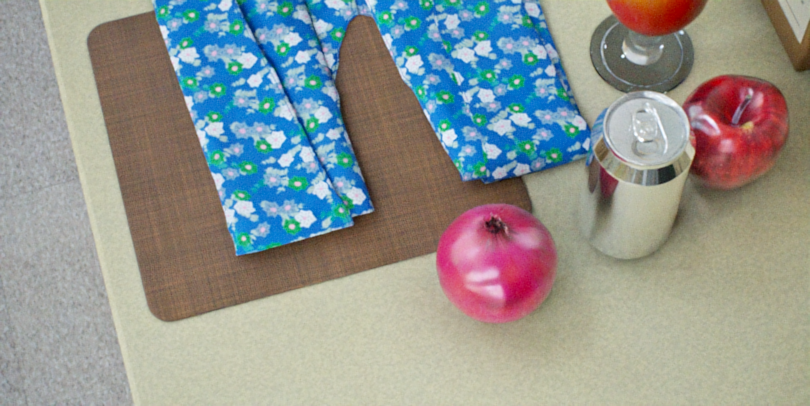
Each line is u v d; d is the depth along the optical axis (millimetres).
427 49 1163
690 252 1100
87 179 1126
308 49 1160
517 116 1130
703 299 1084
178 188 1121
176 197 1118
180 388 1054
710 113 1057
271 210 1096
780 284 1089
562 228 1109
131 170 1128
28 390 2010
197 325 1075
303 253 1098
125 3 1196
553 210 1115
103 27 1184
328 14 1186
